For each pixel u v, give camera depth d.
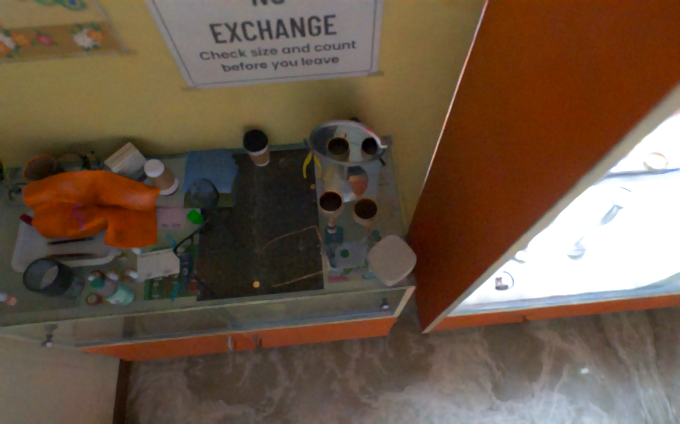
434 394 1.828
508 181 0.820
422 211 1.616
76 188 1.036
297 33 0.864
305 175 1.171
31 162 1.111
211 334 1.411
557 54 0.613
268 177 1.181
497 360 1.883
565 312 1.741
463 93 1.031
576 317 1.958
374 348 1.907
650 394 1.824
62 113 1.021
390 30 0.888
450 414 1.796
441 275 1.412
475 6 0.853
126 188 1.082
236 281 1.061
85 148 1.157
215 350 1.764
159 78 0.948
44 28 0.796
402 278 1.058
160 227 1.123
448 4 0.843
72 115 1.031
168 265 1.080
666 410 1.798
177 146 1.190
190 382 1.853
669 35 0.416
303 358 1.891
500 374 1.859
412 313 1.969
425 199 1.546
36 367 1.310
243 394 1.832
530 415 1.793
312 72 0.969
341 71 0.976
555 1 0.606
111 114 1.041
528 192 0.741
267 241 1.104
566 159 0.615
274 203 1.148
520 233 0.788
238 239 1.106
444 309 1.415
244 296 1.045
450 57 0.977
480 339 1.920
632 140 0.495
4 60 0.854
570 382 1.845
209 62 0.912
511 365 1.874
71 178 1.024
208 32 0.841
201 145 1.197
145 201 1.106
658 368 1.866
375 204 1.097
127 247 1.088
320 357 1.892
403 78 1.026
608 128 0.518
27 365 1.274
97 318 1.034
